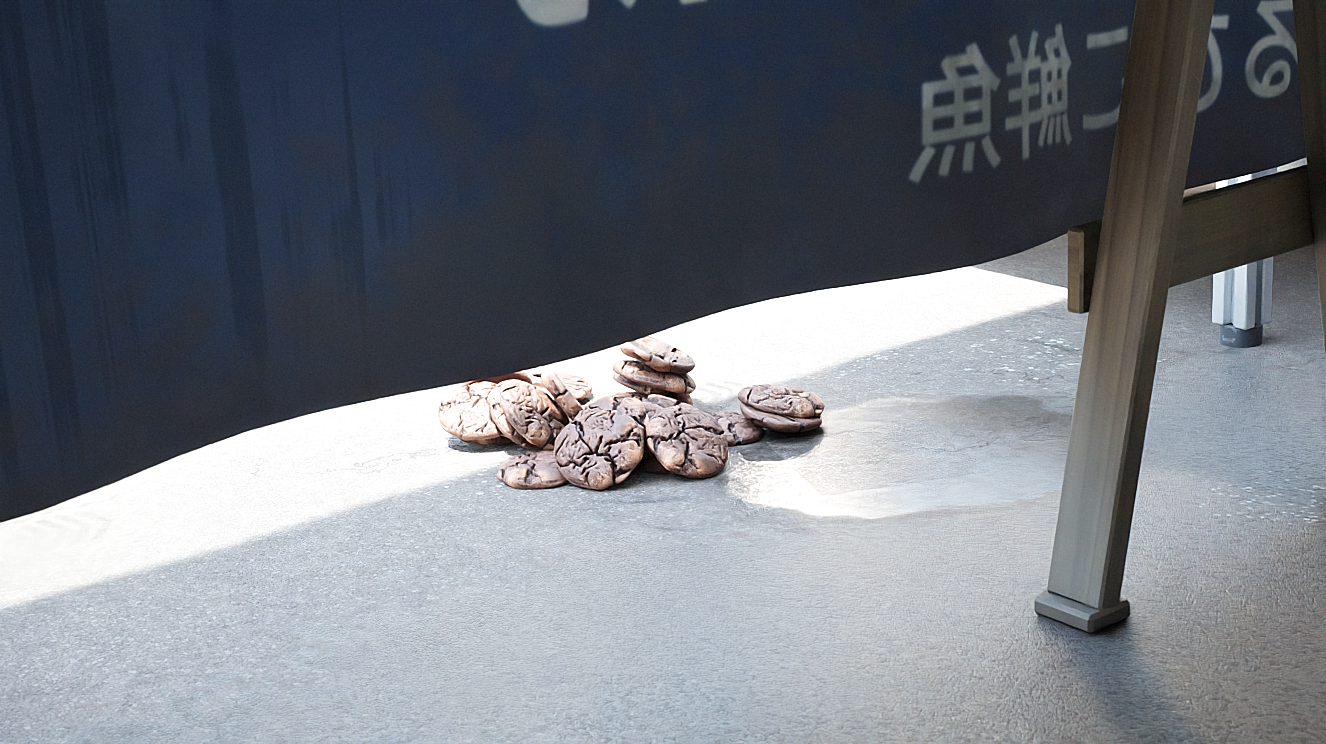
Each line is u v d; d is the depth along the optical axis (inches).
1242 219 60.25
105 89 41.88
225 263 44.56
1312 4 58.97
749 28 52.09
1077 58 59.33
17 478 41.45
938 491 67.49
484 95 46.30
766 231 53.86
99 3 41.48
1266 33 63.58
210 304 44.49
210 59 43.35
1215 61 62.87
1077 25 59.08
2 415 41.02
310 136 44.77
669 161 50.99
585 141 48.49
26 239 40.85
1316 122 60.59
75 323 42.01
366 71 44.86
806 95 53.49
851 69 53.90
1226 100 63.44
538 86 47.19
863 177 55.00
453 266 46.97
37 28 40.45
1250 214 60.44
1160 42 54.71
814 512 66.24
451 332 47.42
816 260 55.01
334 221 45.53
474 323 47.62
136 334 43.25
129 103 42.38
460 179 46.48
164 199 43.30
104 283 42.46
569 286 48.84
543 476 69.66
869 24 53.76
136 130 42.59
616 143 49.35
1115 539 56.39
